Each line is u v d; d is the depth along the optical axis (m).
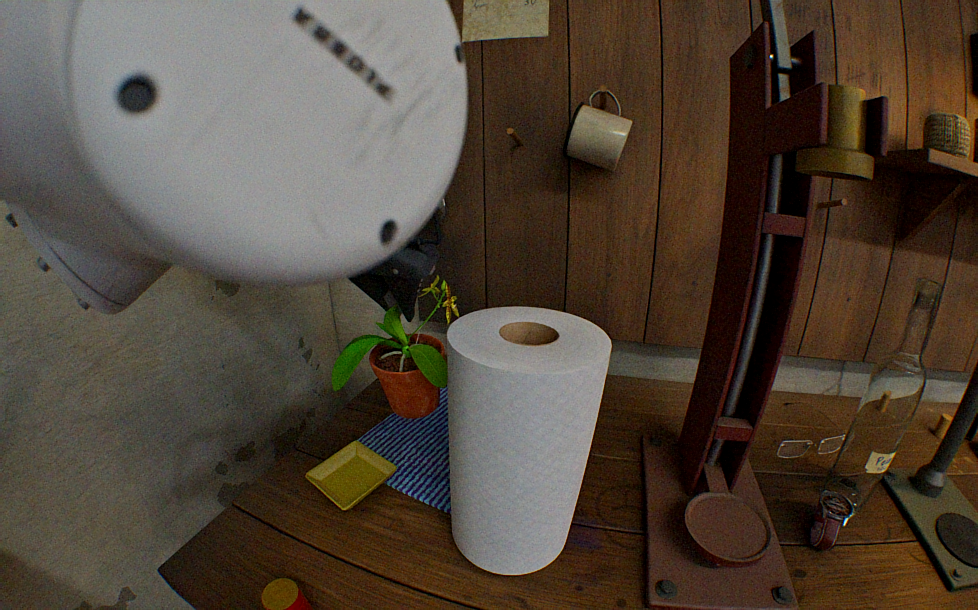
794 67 0.224
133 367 0.421
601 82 0.500
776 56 0.222
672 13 0.425
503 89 0.550
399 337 0.414
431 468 0.451
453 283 0.700
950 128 0.252
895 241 0.412
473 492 0.280
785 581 0.244
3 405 0.238
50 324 0.301
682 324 0.589
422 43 0.076
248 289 0.627
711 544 0.273
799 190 0.255
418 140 0.083
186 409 0.511
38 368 0.286
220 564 0.291
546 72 0.520
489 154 0.596
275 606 0.218
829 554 0.264
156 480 0.449
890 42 0.305
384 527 0.363
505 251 0.647
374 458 0.446
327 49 0.058
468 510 0.293
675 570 0.284
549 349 0.254
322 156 0.064
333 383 0.362
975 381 0.230
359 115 0.068
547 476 0.258
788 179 0.274
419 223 0.093
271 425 0.700
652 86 0.478
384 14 0.066
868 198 0.411
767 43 0.209
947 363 0.417
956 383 0.441
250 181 0.054
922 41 0.276
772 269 0.313
